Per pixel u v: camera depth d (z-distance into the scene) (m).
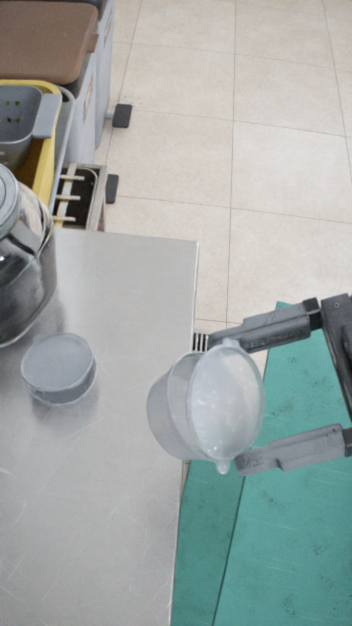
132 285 0.746
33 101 1.154
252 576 0.744
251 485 0.803
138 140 2.102
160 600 0.575
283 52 2.430
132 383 0.685
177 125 2.153
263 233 1.943
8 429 0.648
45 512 0.609
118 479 0.632
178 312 0.733
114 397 0.676
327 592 0.739
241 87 2.287
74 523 0.606
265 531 0.774
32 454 0.637
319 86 2.336
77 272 0.750
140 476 0.635
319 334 0.921
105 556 0.592
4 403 0.662
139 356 0.702
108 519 0.611
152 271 0.758
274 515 0.785
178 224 1.933
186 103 2.216
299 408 0.861
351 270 1.901
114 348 0.704
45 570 0.580
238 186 2.031
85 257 0.761
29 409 0.661
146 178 2.018
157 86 2.253
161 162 2.058
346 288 1.866
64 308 0.724
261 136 2.159
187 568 1.426
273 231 1.950
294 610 0.725
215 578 1.418
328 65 2.414
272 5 2.616
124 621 0.562
